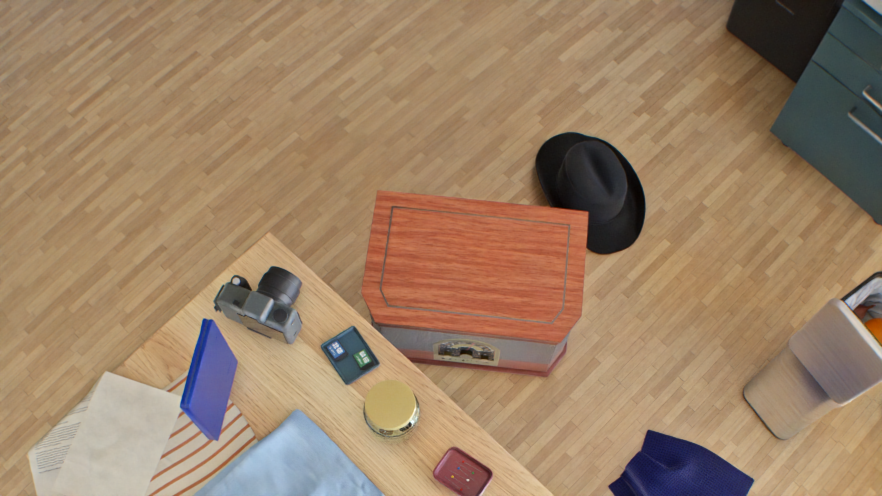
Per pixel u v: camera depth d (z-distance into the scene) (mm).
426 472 1315
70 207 2234
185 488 1308
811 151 2148
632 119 2295
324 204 2231
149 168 2259
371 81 2320
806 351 1711
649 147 2275
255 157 2265
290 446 1312
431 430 1329
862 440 2093
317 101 2305
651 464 2059
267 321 1287
